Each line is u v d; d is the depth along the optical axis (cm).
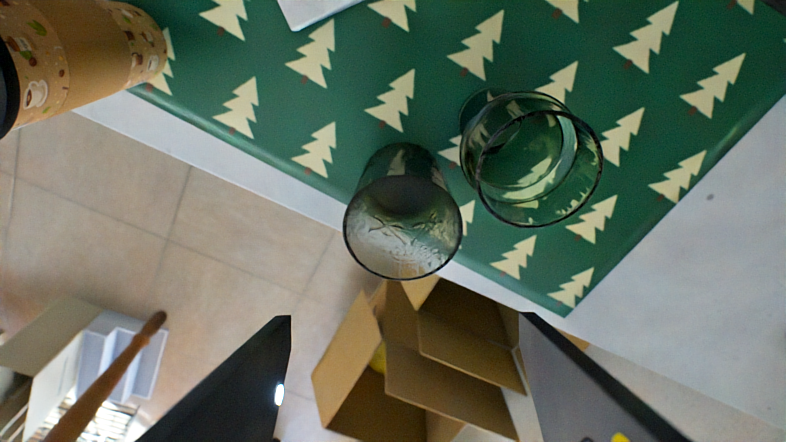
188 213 119.9
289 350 11.3
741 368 44.0
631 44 30.2
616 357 86.2
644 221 36.5
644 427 5.5
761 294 39.8
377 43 30.4
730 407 63.1
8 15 17.9
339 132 33.3
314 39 30.3
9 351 112.0
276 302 133.6
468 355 95.3
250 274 129.0
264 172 34.9
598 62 30.8
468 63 30.9
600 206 35.9
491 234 37.3
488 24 29.8
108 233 123.1
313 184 35.3
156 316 132.2
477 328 106.7
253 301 133.6
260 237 123.2
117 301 134.2
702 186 35.1
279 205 118.5
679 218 36.4
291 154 34.2
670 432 5.4
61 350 118.6
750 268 38.6
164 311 135.8
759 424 58.9
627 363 83.2
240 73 31.4
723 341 42.5
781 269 38.6
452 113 32.6
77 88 21.8
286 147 33.9
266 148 34.0
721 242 37.4
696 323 41.5
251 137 33.6
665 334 42.1
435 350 90.8
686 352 43.2
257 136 33.6
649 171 34.5
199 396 6.6
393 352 97.5
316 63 31.1
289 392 151.6
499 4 29.2
